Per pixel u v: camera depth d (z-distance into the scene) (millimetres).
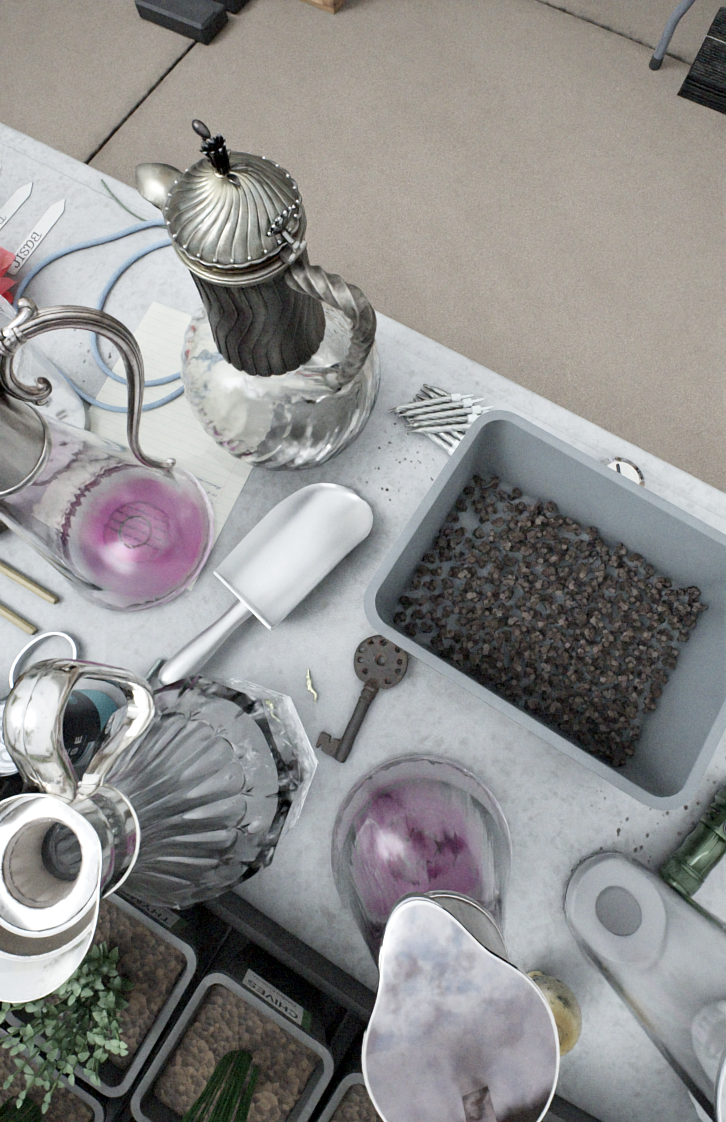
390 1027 186
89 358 530
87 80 1572
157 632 469
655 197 1466
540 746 447
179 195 281
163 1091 329
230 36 1608
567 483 439
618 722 431
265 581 475
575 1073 394
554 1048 189
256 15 1627
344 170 1489
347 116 1533
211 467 502
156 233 563
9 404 279
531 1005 190
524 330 1373
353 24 1616
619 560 469
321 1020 362
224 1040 336
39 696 177
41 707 176
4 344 253
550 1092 186
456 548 481
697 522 396
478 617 448
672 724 405
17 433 284
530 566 469
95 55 1596
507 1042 189
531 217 1451
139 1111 316
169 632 469
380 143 1510
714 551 404
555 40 1599
